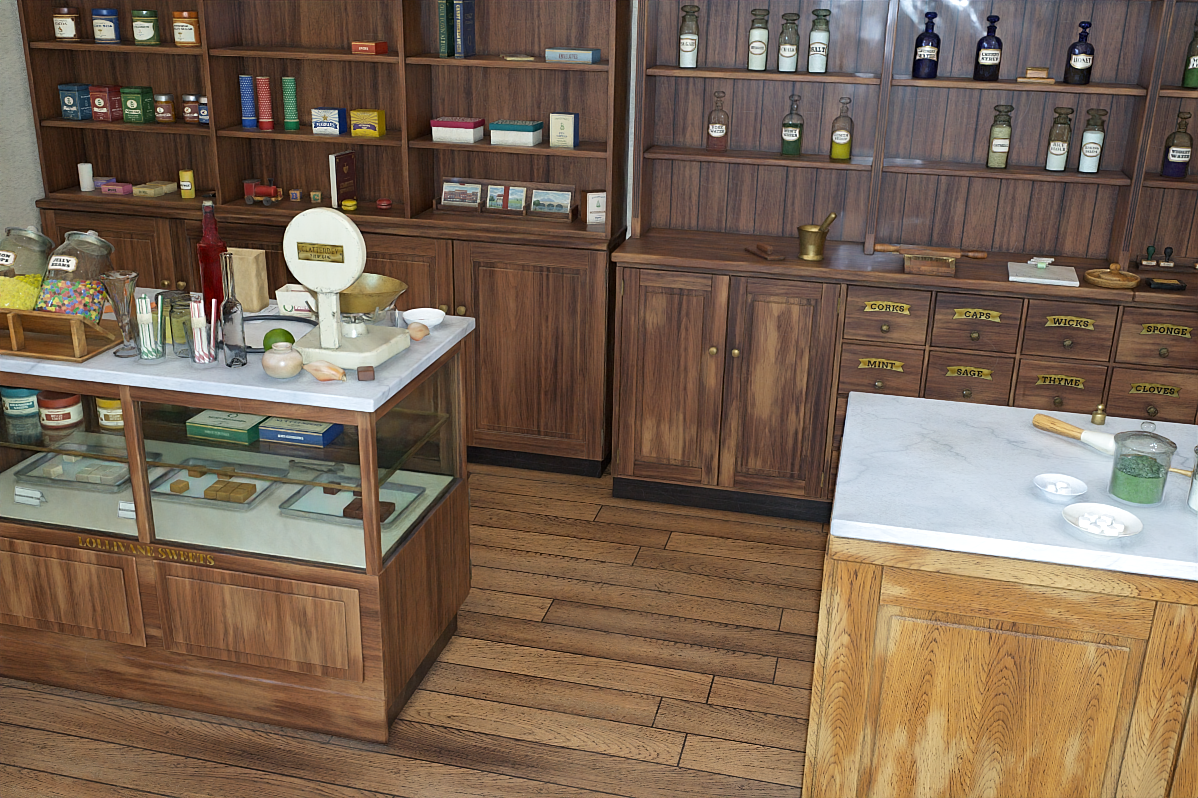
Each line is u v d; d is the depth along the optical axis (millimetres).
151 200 4381
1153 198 3779
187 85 4457
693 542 3867
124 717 2917
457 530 3183
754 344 3840
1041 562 1895
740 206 4105
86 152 4658
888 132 3905
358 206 4350
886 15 3787
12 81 4288
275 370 2571
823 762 2128
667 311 3873
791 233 4094
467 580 3312
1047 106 3763
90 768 2732
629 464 4090
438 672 3130
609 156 3912
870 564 1972
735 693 3067
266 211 4282
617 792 2690
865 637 2024
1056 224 3876
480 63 3923
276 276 4314
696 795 2685
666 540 3877
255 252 3112
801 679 3133
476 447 4418
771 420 3914
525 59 3973
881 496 2038
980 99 3803
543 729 2906
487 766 2768
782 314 3784
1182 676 1911
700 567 3707
